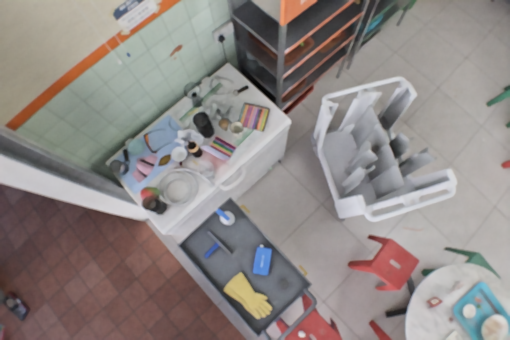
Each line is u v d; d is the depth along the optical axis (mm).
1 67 1065
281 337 1576
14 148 1140
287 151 2853
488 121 2903
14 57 1081
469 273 1825
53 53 1207
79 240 2659
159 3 1428
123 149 1984
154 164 1947
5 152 1095
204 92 2082
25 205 2757
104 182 1839
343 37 2364
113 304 2503
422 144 2848
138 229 2679
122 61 1532
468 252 2227
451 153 2817
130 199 2272
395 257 2133
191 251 1835
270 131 1998
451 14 3282
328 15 1826
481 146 2831
